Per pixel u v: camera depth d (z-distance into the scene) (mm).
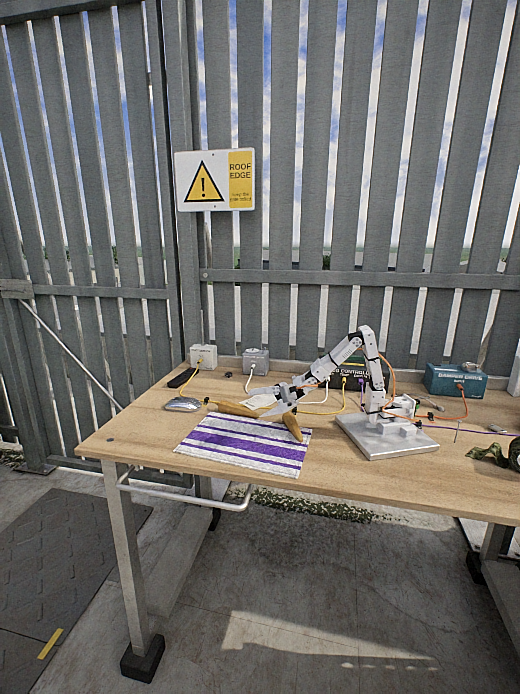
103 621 1137
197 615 1156
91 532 1475
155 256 1377
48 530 1482
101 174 1333
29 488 1748
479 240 1132
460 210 1119
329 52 1072
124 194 1329
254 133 1190
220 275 1344
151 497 1687
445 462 709
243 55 1128
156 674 999
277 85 1131
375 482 650
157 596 1070
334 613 1162
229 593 1228
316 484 645
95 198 1361
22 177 1407
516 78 989
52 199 1406
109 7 1147
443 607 1181
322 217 1222
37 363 1694
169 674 999
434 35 1002
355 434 782
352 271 1245
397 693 957
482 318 1201
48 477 1829
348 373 1031
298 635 1097
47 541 1431
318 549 1403
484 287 1144
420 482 650
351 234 1217
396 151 1110
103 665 1020
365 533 1480
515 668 1013
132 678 982
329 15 1044
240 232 1305
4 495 1700
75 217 1407
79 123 1286
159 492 671
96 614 1159
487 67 996
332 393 1029
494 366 1240
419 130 1079
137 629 955
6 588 1238
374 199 1166
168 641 1081
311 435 807
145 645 987
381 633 1103
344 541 1440
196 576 1290
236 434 804
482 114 1031
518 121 1017
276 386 787
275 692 959
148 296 1394
